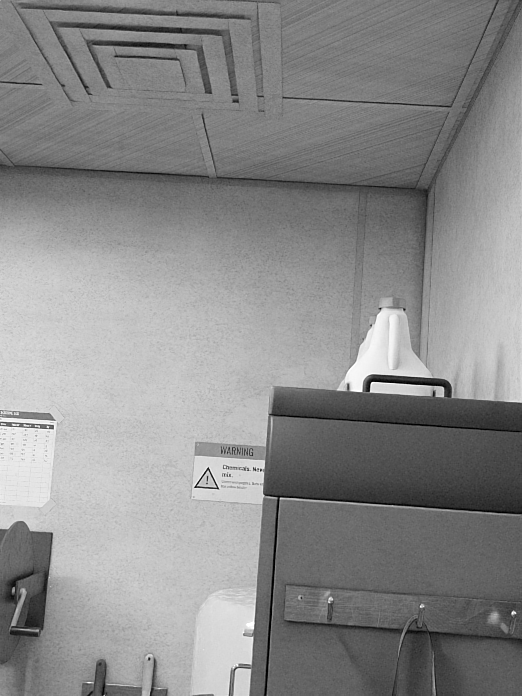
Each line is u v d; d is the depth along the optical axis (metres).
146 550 2.686
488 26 1.777
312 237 2.796
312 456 1.247
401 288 2.767
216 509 2.696
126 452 2.726
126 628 2.658
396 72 2.011
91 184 2.840
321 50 1.932
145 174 2.837
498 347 1.668
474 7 1.715
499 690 1.144
